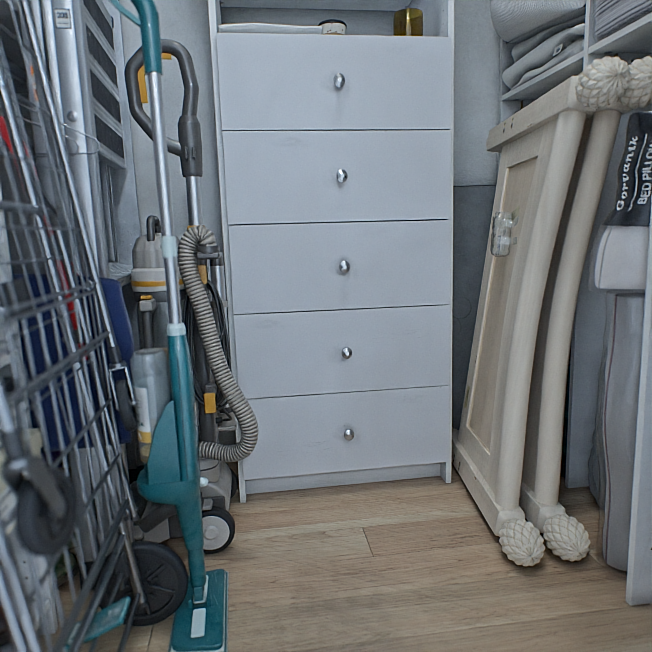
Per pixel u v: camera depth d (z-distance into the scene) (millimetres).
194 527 1025
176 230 1754
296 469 1506
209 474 1301
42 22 997
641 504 1026
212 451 1207
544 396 1325
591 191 1221
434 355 1508
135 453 1599
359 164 1395
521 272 1338
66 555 690
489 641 982
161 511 1233
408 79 1378
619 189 1049
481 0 1770
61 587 1174
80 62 1008
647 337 974
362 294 1452
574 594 1100
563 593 1104
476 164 1856
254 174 1363
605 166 1203
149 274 1221
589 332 1471
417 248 1452
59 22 993
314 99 1354
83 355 819
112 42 1331
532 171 1358
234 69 1317
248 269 1399
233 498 1546
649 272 960
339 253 1425
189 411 969
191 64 1212
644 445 1005
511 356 1314
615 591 1105
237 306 1411
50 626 1032
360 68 1357
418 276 1465
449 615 1051
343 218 1412
